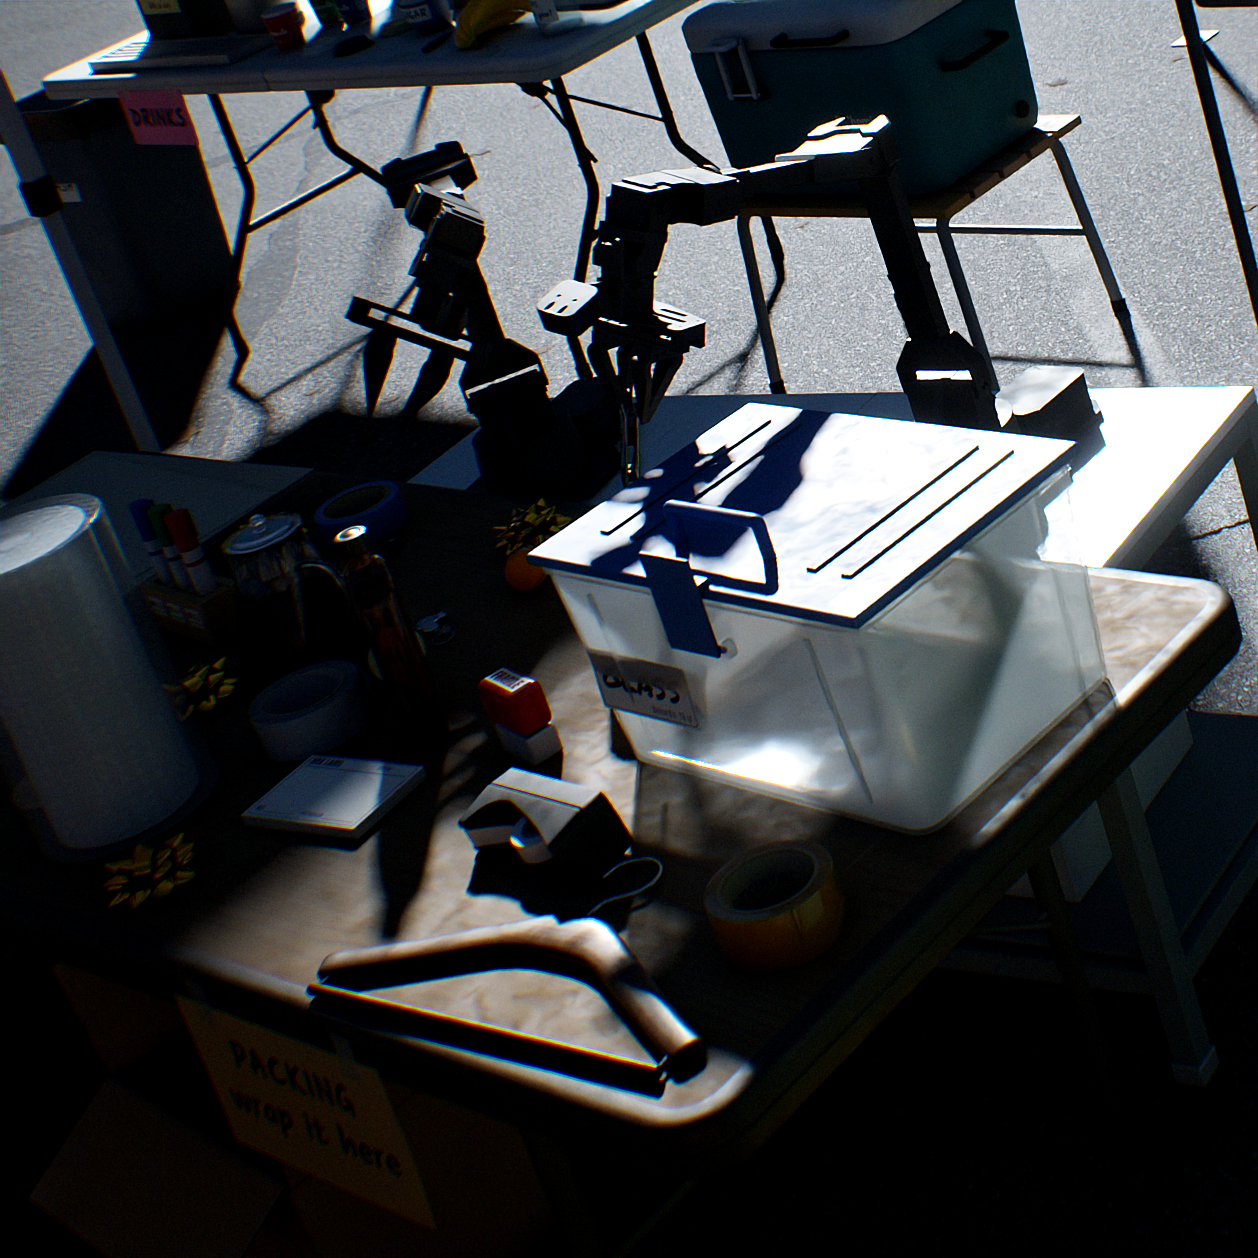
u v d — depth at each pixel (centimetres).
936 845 207.0
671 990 198.7
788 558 210.6
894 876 204.6
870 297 540.9
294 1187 270.3
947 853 205.5
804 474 225.1
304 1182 271.0
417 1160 280.5
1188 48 411.8
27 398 637.5
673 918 207.8
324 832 236.1
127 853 243.7
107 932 231.1
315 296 650.1
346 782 242.0
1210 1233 264.8
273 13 565.5
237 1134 229.6
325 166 768.4
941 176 460.5
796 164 258.2
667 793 226.2
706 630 210.7
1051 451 215.6
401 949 212.3
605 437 328.0
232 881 233.3
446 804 235.4
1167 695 222.7
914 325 278.6
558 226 648.3
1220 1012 296.4
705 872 212.8
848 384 500.3
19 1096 349.9
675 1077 188.6
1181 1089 276.6
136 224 648.7
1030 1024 303.9
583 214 651.9
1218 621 228.3
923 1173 285.2
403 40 542.2
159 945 226.5
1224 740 307.1
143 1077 301.0
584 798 216.3
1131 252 523.5
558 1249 290.5
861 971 194.4
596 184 541.3
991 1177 281.6
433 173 296.9
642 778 229.8
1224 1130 278.3
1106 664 225.8
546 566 224.3
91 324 416.2
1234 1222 265.3
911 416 309.7
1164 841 291.4
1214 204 535.7
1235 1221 265.4
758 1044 189.4
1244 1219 265.3
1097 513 272.7
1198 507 412.6
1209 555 397.0
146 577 296.7
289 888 229.3
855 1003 193.3
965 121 463.9
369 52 540.5
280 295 659.2
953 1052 303.0
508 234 653.8
